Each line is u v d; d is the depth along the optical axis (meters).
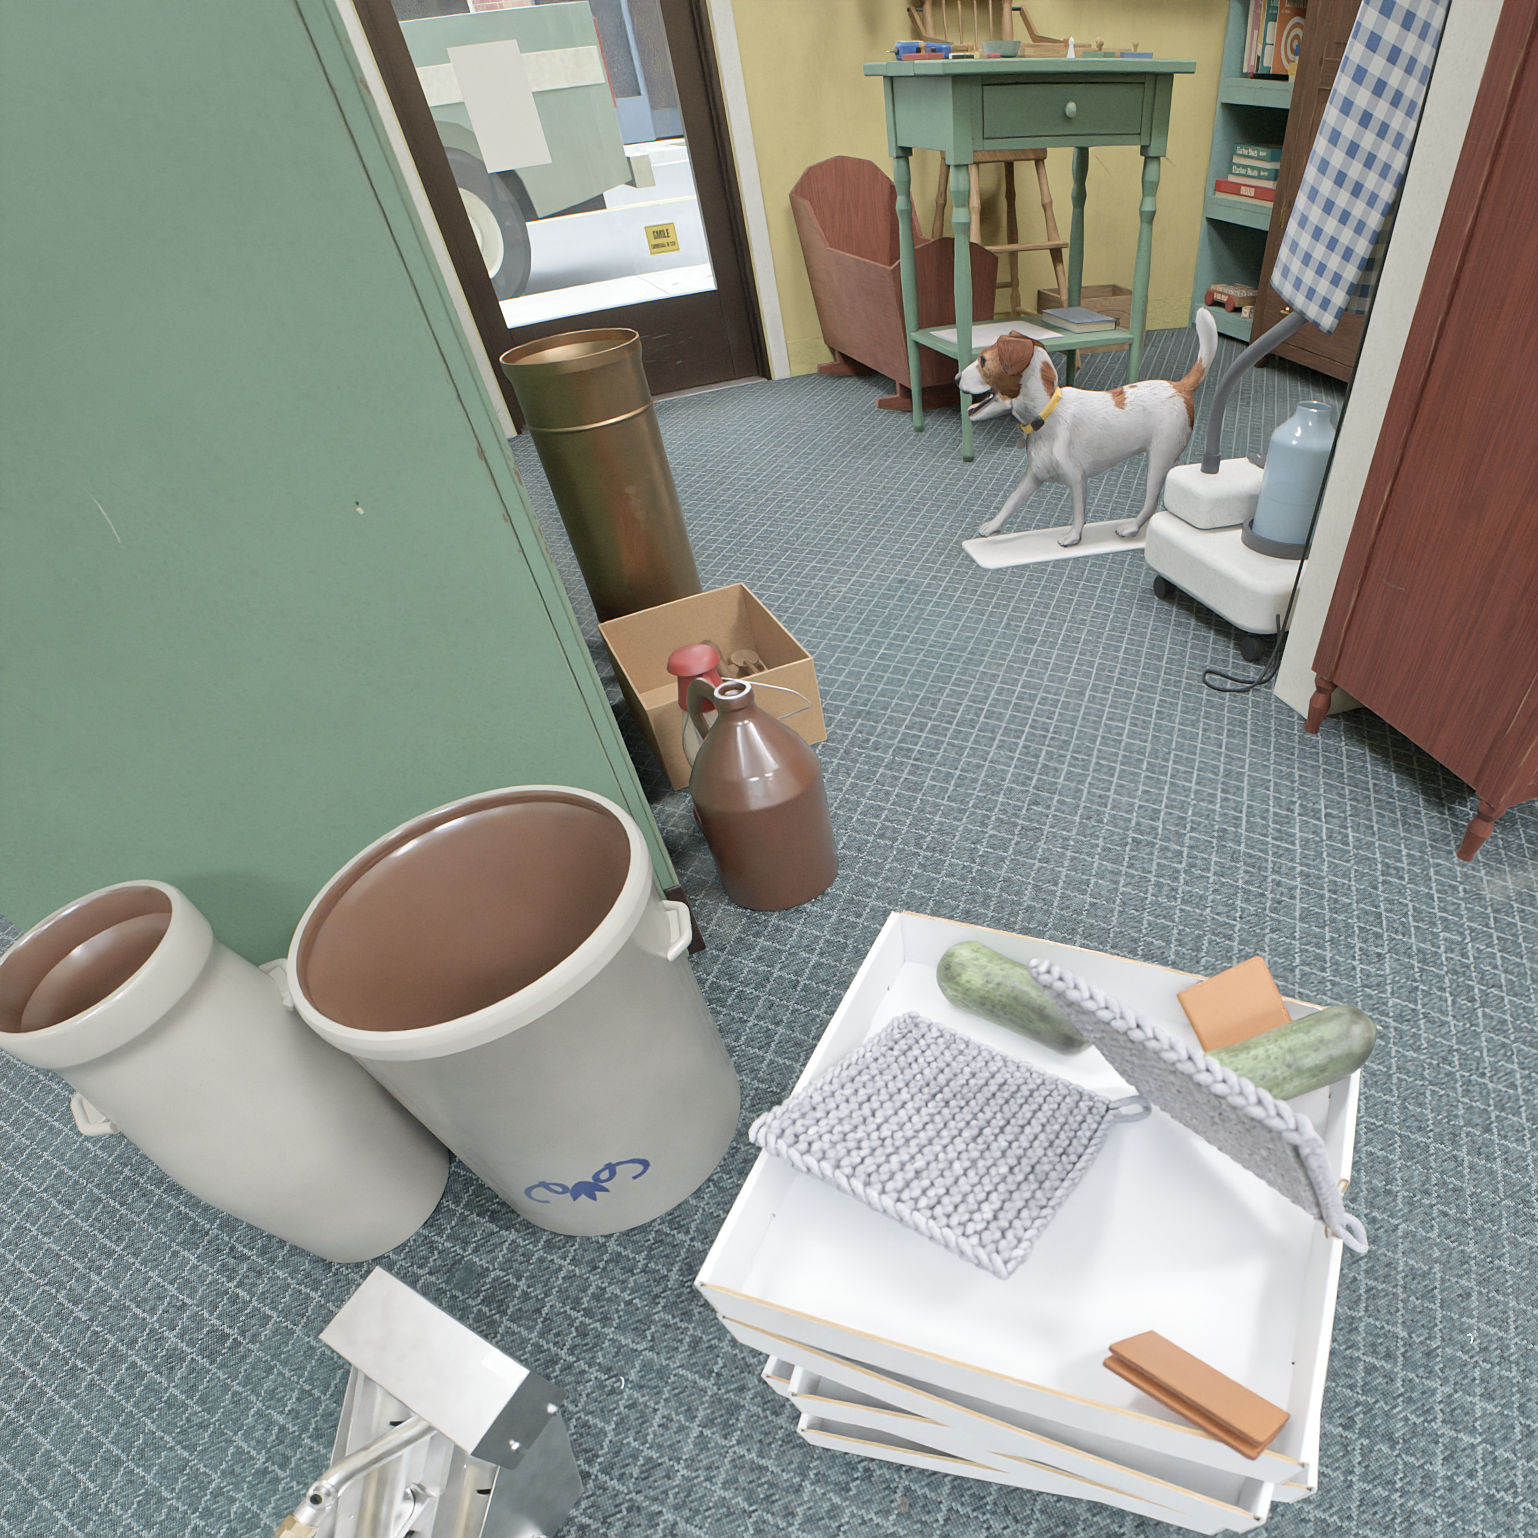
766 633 1.285
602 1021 0.624
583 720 0.728
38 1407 0.745
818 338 2.386
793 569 1.608
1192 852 1.108
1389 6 0.732
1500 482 0.806
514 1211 0.851
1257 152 2.228
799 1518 0.700
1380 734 1.267
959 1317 0.540
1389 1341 0.766
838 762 1.229
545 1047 0.598
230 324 0.413
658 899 0.672
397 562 0.557
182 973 0.541
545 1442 0.629
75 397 0.403
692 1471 0.720
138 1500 0.700
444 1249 0.831
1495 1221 0.825
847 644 1.425
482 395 0.501
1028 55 1.396
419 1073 0.577
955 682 1.344
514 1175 0.717
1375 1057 0.931
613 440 1.082
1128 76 1.384
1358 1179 0.852
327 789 0.662
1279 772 1.206
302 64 0.346
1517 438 0.767
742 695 0.851
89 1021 0.498
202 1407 0.746
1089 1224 0.570
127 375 0.408
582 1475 0.717
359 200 0.397
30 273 0.357
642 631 1.273
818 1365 0.555
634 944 0.624
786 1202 0.583
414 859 0.677
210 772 0.603
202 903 0.680
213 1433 0.733
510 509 0.566
